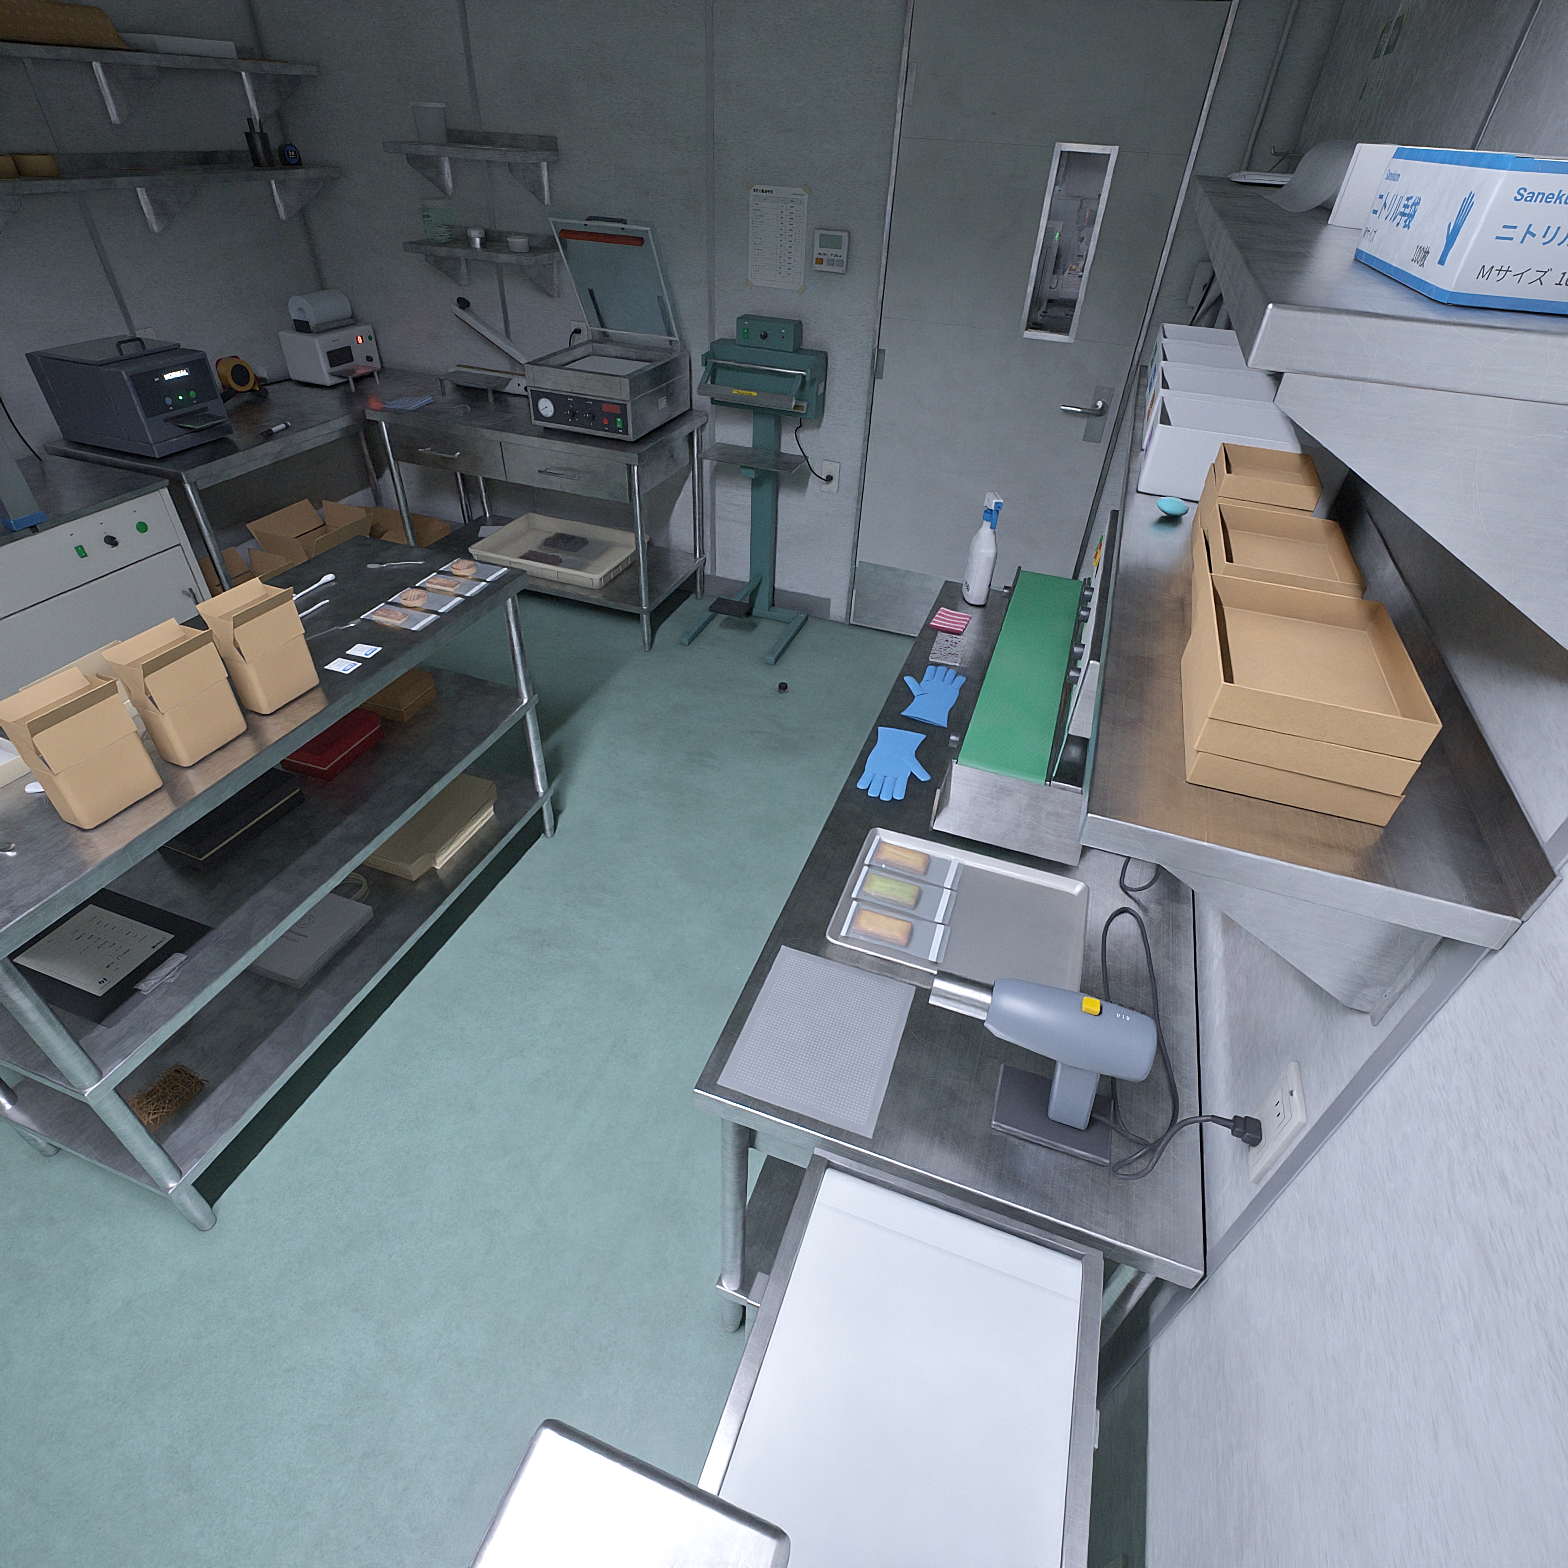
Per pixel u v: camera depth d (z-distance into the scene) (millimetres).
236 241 3247
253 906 1641
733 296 3098
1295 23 2232
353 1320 1538
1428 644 782
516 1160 1782
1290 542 898
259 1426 1411
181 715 1373
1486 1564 452
